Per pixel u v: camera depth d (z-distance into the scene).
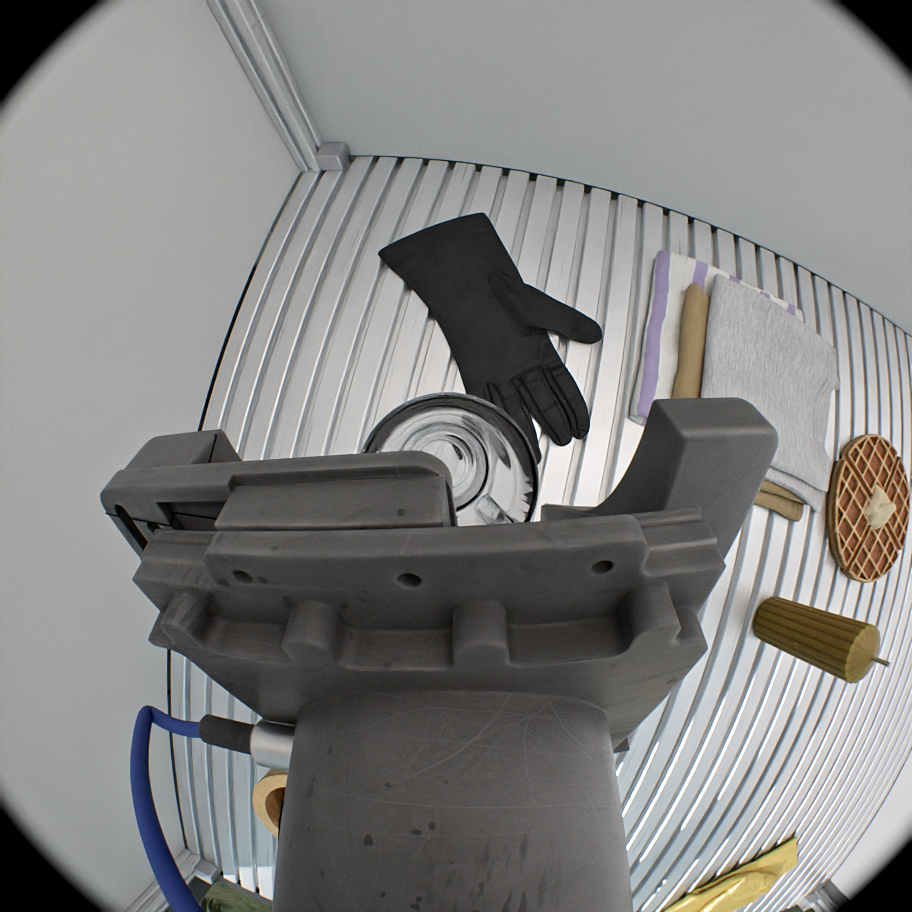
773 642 0.292
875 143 0.155
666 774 0.317
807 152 0.215
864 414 0.344
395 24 0.211
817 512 0.323
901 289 0.291
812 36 0.105
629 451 0.353
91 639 0.235
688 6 0.137
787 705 0.314
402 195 0.390
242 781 0.329
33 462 0.175
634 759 0.320
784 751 0.306
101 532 0.252
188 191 0.253
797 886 0.259
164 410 0.314
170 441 0.061
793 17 0.099
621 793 0.315
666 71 0.207
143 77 0.143
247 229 0.355
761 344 0.330
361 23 0.209
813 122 0.181
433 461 0.051
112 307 0.222
